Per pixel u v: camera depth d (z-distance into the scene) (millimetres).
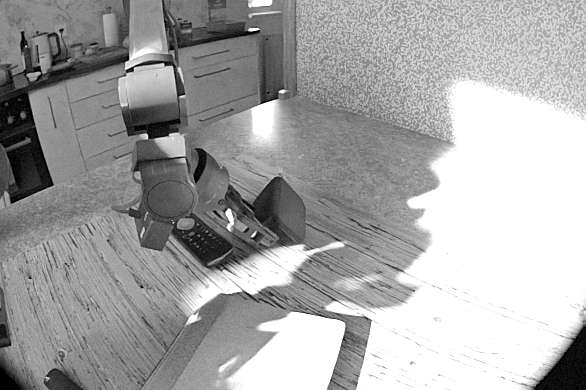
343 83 978
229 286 413
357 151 763
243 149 787
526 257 392
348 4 873
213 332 317
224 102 2253
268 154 762
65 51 1834
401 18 778
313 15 970
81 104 1520
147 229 381
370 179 652
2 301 173
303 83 1090
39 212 534
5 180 191
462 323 315
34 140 1353
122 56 1626
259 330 321
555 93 537
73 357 267
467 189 592
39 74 1429
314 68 1037
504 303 324
